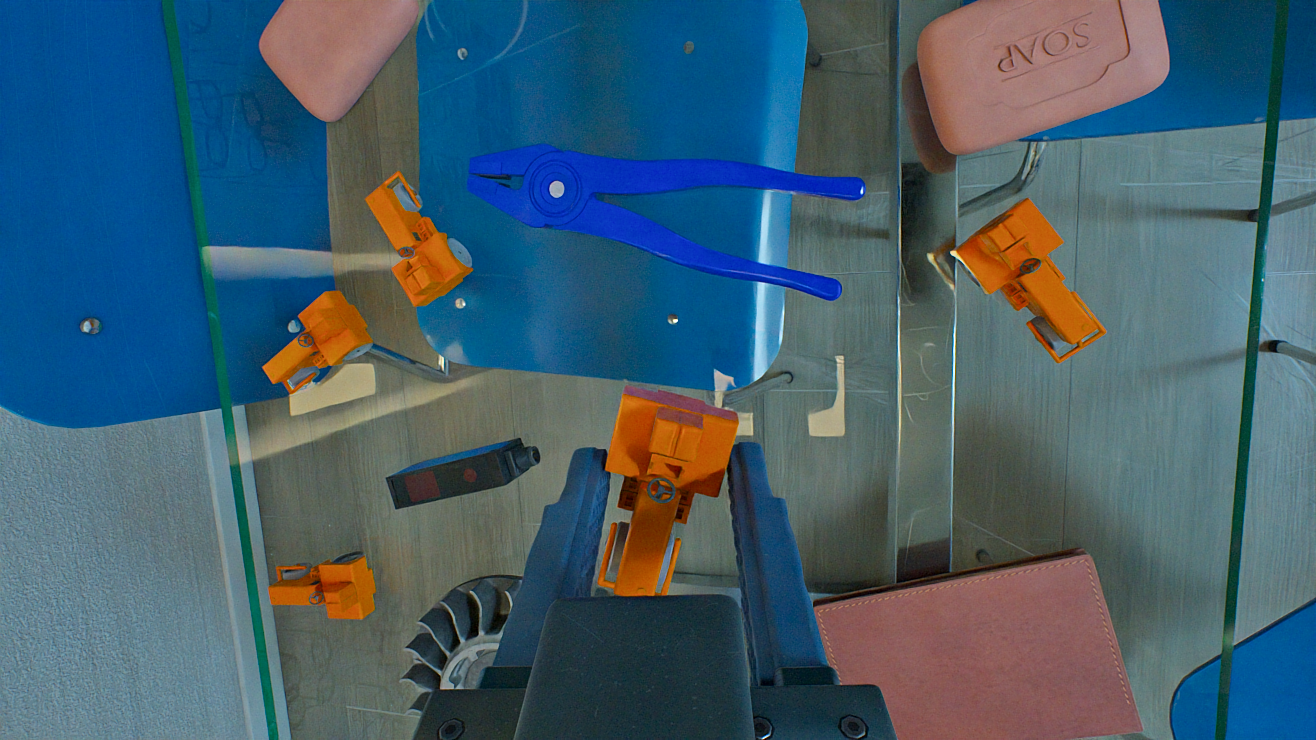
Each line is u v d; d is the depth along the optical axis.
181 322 0.478
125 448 1.148
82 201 0.427
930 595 0.336
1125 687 0.319
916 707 0.347
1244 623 0.969
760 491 0.187
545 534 0.174
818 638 0.135
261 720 1.402
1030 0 0.272
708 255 0.336
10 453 0.987
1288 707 0.570
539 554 0.166
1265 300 0.902
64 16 0.408
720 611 0.101
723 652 0.093
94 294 0.434
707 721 0.083
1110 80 0.269
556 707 0.086
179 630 1.241
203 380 0.490
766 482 0.193
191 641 1.264
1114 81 0.269
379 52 0.358
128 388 0.449
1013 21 0.275
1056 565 0.319
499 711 0.112
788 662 0.129
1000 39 0.277
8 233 0.397
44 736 1.027
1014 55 0.275
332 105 0.367
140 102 0.448
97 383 0.434
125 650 1.145
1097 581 0.315
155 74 0.453
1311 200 0.745
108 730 1.118
